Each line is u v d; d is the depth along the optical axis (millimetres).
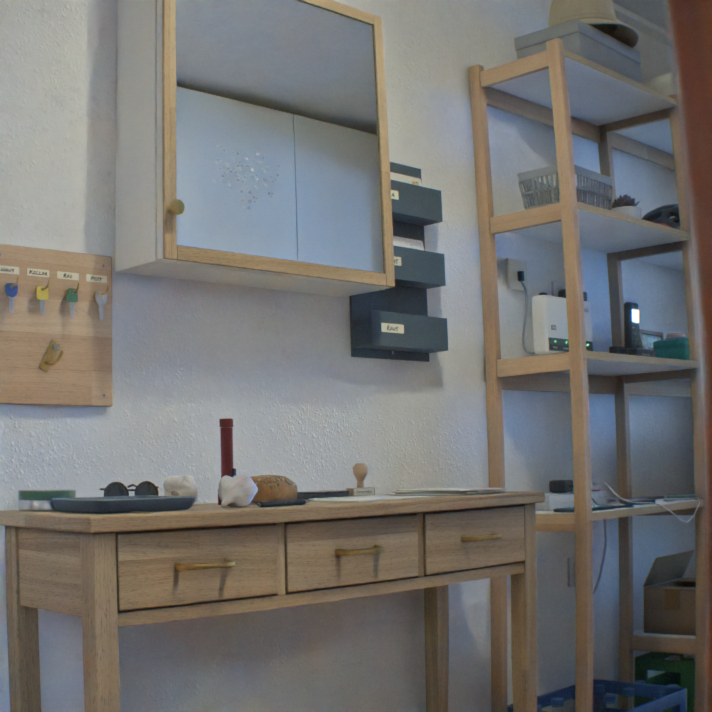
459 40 2787
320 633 2294
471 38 2822
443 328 2526
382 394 2475
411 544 2032
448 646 2439
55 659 1898
